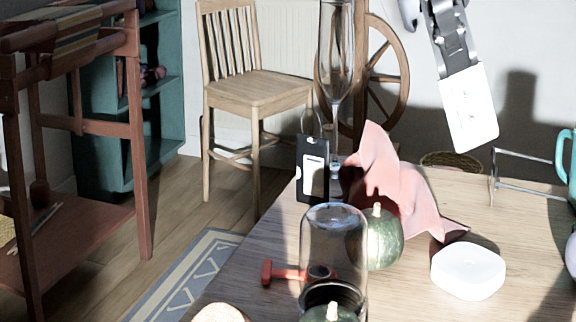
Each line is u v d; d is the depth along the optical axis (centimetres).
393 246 69.8
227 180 316.4
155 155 323.6
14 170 165.4
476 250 71.4
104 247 253.4
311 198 87.7
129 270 237.3
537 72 269.9
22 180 168.8
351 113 309.2
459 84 37.0
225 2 285.0
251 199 295.9
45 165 274.0
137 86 227.0
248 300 66.9
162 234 264.5
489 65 278.0
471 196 89.5
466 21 36.5
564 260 71.5
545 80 269.2
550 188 91.2
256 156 259.7
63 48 184.6
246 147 333.7
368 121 87.5
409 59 291.9
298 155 87.3
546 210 84.4
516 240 76.9
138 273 235.5
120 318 208.2
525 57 270.5
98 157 287.3
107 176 287.8
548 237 77.1
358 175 87.9
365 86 263.2
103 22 268.1
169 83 324.5
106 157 285.3
